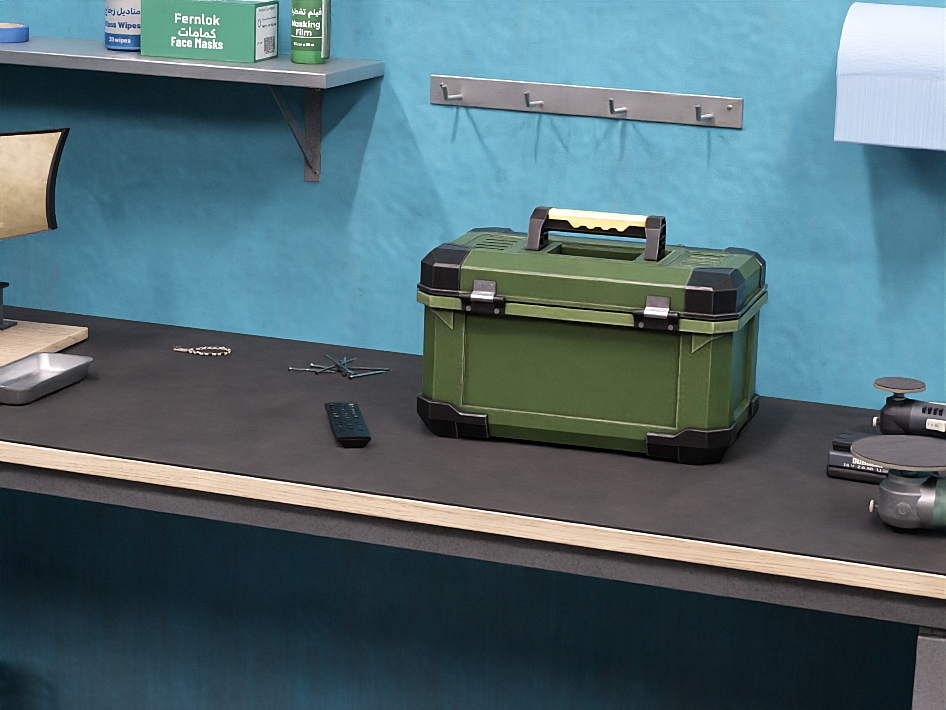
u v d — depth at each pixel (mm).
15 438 3259
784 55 3533
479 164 3741
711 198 3617
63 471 3272
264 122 3861
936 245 3507
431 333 3314
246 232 3912
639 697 3823
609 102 3569
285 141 3855
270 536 4009
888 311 3552
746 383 3377
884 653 3660
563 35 3650
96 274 4030
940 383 3545
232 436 3306
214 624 4083
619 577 3005
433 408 3319
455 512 3027
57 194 4027
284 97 3840
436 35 3725
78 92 3974
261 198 3890
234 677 4089
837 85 3316
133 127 3950
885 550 2892
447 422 3319
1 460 3260
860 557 2861
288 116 3735
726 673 3760
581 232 3341
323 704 4036
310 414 3438
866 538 2937
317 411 3456
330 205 3848
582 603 3826
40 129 4014
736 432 3269
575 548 3019
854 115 3316
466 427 3316
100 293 4035
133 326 3963
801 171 3558
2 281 4101
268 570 4023
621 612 3805
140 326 3964
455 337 3297
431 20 3723
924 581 2823
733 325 3186
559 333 3258
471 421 3306
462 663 3925
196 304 3972
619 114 3639
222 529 4040
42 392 3468
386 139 3790
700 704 3787
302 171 3854
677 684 3794
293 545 3996
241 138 3882
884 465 2895
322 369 3675
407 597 3938
